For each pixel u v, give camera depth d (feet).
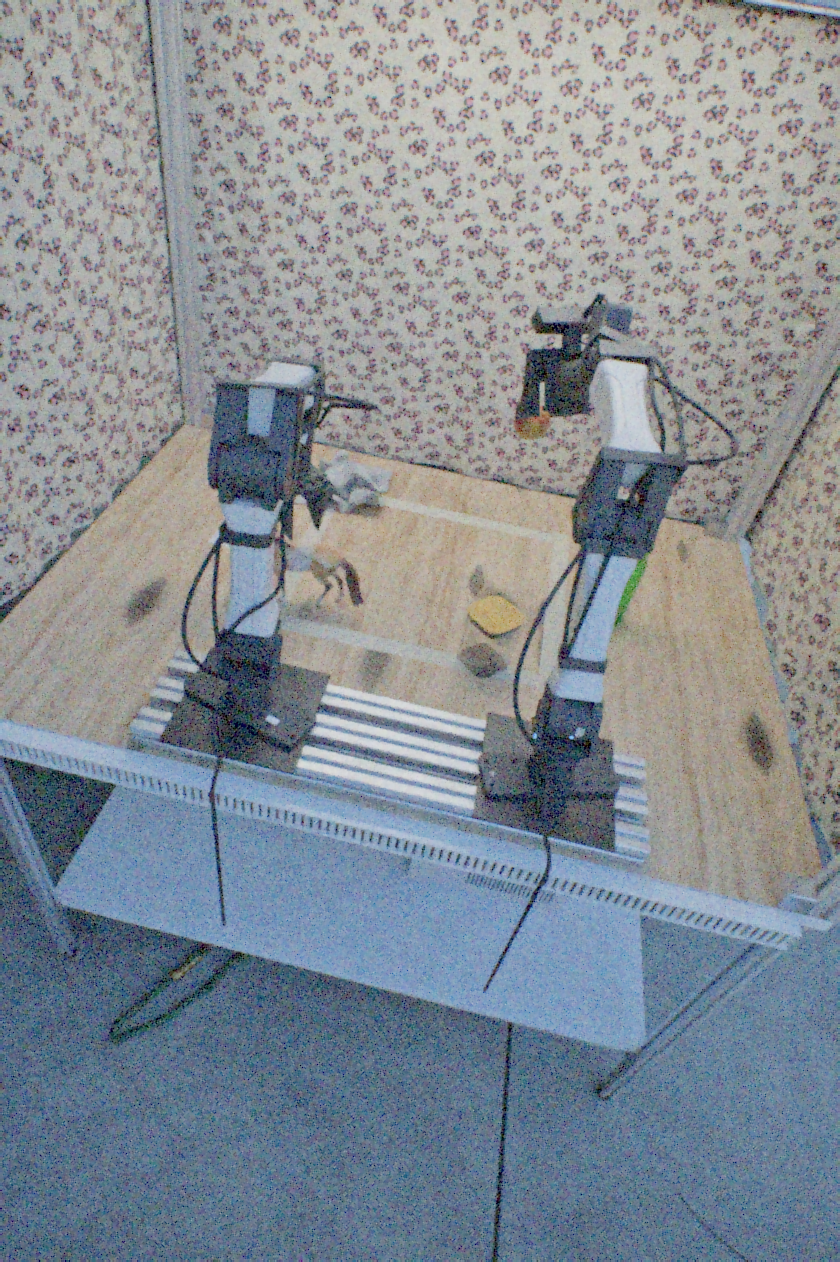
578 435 5.324
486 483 5.616
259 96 4.294
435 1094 5.237
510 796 3.333
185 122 4.399
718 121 3.985
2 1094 4.920
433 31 3.941
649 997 5.930
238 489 2.761
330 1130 5.002
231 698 3.402
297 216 4.695
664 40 3.792
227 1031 5.367
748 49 3.766
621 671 4.269
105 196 4.094
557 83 3.993
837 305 4.390
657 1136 5.219
